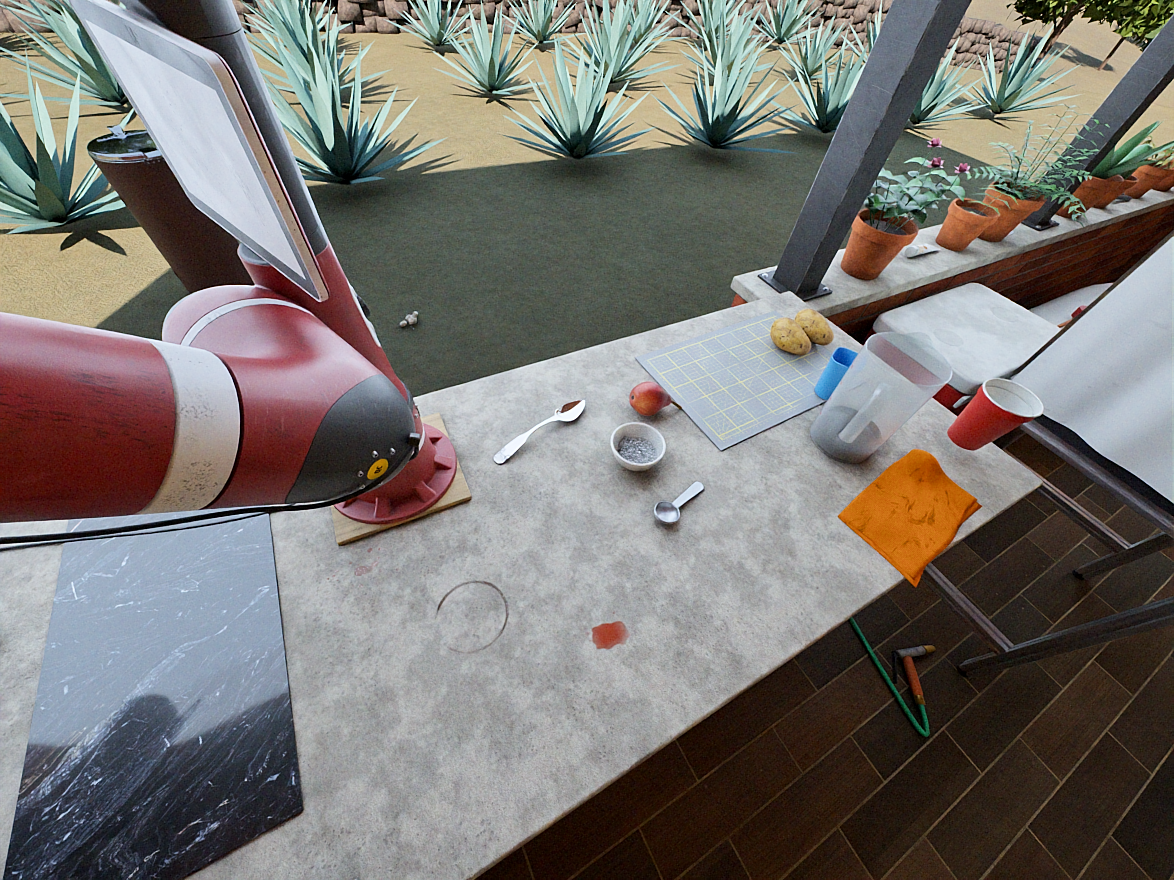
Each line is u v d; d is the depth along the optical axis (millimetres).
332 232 2945
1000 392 816
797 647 625
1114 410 949
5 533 635
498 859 466
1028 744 1374
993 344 1345
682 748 1295
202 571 622
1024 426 1110
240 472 272
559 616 625
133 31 295
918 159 1237
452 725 535
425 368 2207
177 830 457
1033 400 781
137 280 2459
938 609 1627
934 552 737
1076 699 1469
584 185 3748
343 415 330
